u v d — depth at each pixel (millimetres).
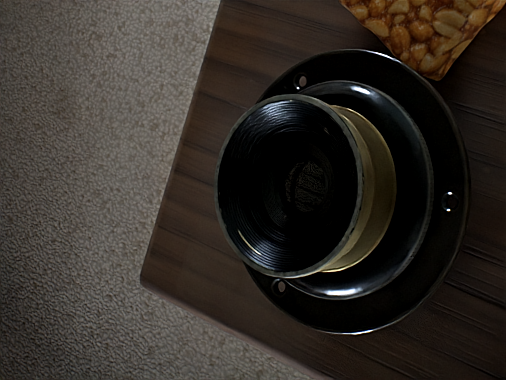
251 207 290
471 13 290
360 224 272
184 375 1434
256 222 288
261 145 290
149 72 1549
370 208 273
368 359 307
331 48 330
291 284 303
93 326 1539
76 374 1544
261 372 1366
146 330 1483
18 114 1693
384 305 291
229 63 351
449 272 297
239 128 290
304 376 1329
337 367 312
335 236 270
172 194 357
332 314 299
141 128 1542
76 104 1624
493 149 295
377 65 302
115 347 1510
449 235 282
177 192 356
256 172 292
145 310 1489
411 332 301
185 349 1440
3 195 1686
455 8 292
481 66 300
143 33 1567
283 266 277
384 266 284
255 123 289
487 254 291
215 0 1498
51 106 1654
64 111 1636
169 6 1545
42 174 1643
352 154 269
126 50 1581
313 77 314
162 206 360
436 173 287
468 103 301
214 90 353
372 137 284
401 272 289
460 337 292
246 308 334
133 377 1484
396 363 302
